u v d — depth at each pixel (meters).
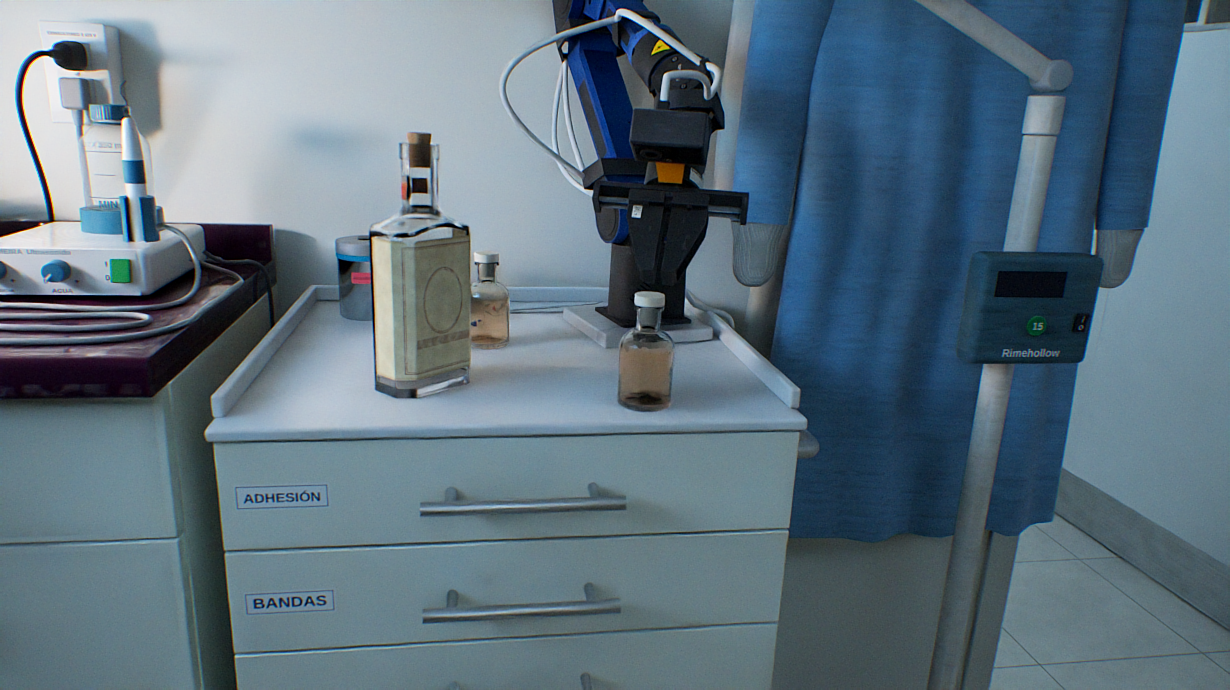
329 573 0.718
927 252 1.052
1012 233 0.906
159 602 0.754
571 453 0.722
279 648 0.731
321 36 1.047
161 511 0.731
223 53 1.035
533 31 1.085
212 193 1.079
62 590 0.737
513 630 0.763
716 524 0.765
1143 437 2.163
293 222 1.104
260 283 1.023
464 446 0.705
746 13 1.043
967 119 1.024
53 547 0.725
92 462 0.709
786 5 0.955
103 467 0.712
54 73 0.974
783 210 1.032
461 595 0.744
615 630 0.781
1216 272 1.951
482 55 1.083
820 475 1.127
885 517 1.159
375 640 0.743
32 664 0.752
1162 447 2.105
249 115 1.060
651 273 0.771
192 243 0.970
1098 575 2.157
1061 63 0.849
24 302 0.822
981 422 0.964
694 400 0.780
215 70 1.039
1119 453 2.241
